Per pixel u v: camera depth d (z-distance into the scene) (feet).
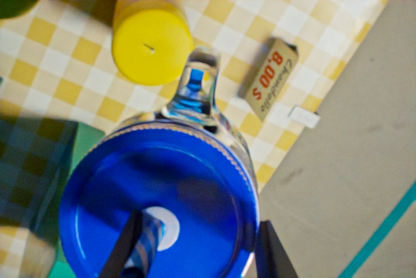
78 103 1.840
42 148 1.904
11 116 1.829
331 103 4.788
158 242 0.572
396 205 5.466
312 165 5.083
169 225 0.638
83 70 1.785
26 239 1.952
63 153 1.902
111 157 0.634
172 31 1.413
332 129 4.920
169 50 1.443
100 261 0.649
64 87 1.805
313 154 5.025
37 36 1.708
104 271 0.500
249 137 1.991
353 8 1.801
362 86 4.745
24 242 2.093
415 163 5.239
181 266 0.648
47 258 1.370
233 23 1.775
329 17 1.806
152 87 1.847
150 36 1.420
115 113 1.876
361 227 5.546
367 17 1.823
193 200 0.639
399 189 5.370
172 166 0.635
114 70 1.800
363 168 5.180
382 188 5.333
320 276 5.813
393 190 5.365
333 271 5.804
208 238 0.644
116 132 0.678
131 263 0.480
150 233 0.577
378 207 5.446
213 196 0.638
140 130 0.628
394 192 5.380
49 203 1.735
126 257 0.525
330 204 5.340
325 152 5.032
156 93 1.860
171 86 1.855
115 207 0.642
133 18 1.385
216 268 0.648
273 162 2.059
